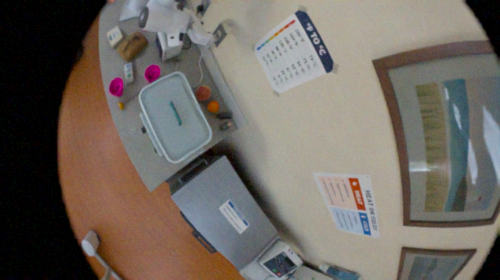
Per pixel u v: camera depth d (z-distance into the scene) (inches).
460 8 4.18
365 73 15.71
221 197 36.78
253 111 32.11
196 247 57.79
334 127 22.35
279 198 45.84
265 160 39.17
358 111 18.78
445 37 7.59
